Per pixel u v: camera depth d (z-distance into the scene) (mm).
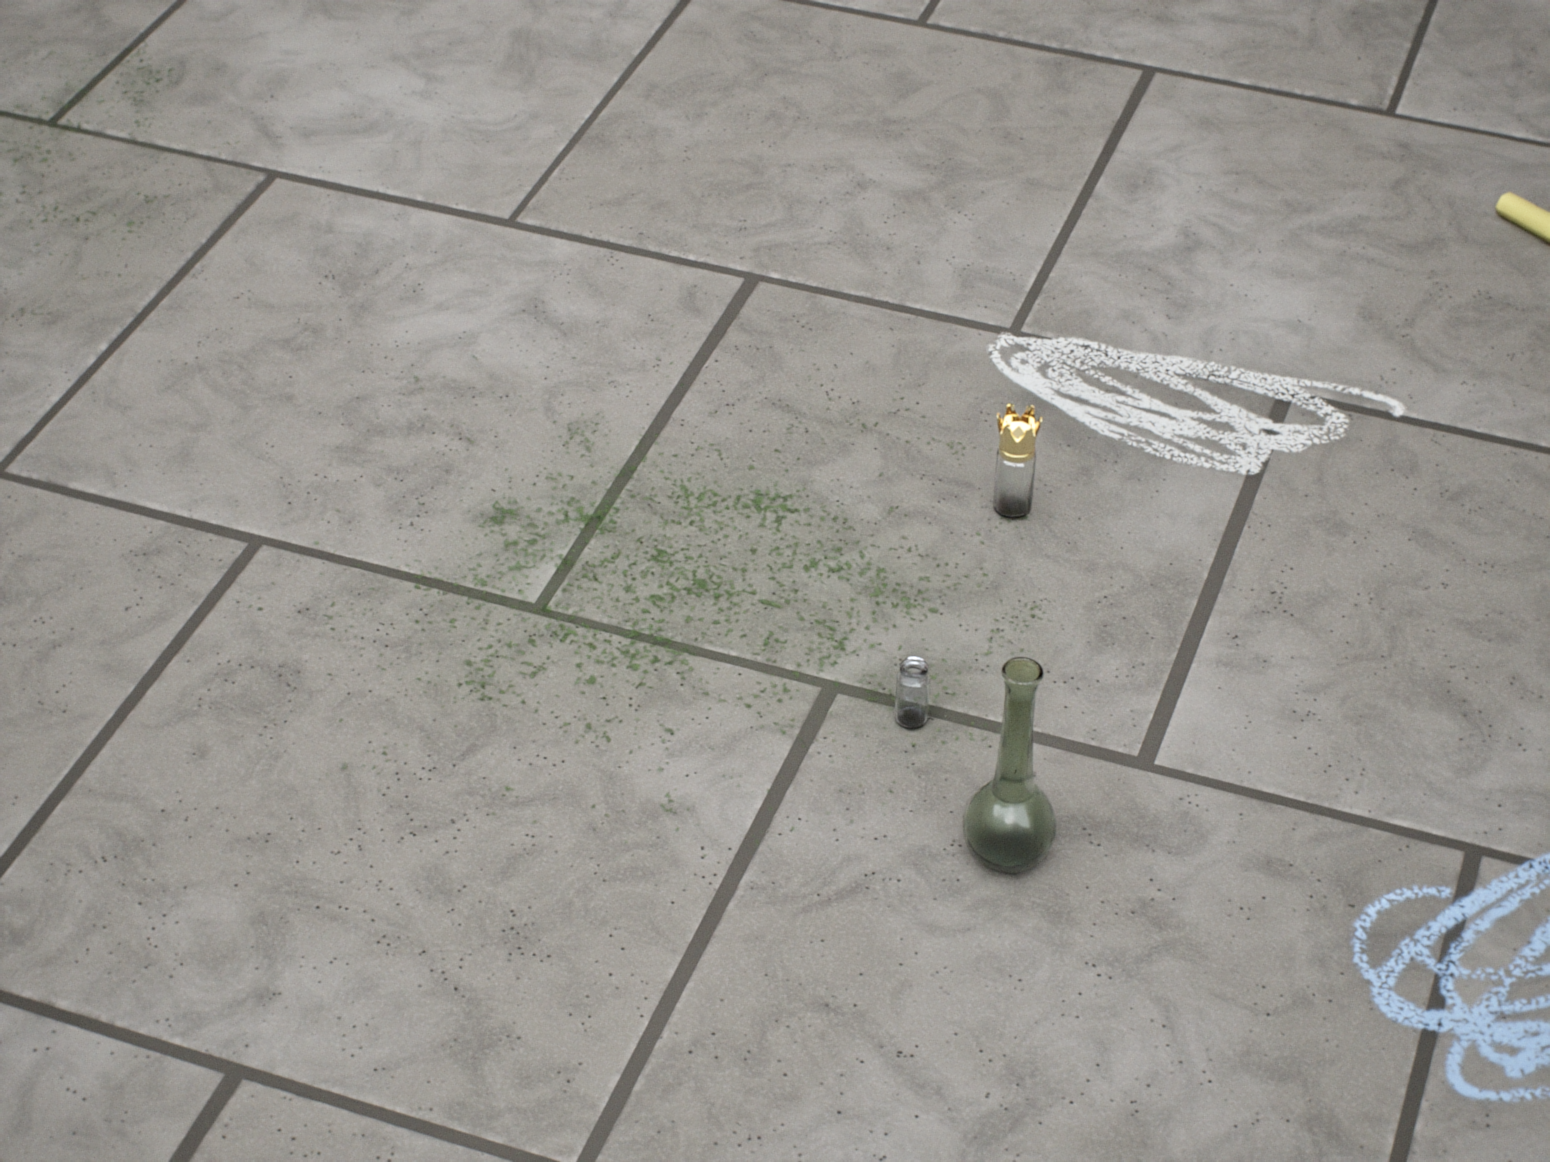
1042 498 2160
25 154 2515
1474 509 2155
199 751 1938
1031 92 2614
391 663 2007
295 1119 1700
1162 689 2000
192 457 2186
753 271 2388
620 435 2215
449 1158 1679
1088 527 2135
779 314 2340
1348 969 1800
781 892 1845
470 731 1957
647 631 2040
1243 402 2256
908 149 2536
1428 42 2692
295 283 2367
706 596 2068
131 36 2677
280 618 2044
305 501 2148
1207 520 2143
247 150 2522
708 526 2129
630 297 2357
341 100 2589
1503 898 1848
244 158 2512
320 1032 1751
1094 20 2714
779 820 1895
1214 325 2333
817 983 1786
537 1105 1711
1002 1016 1767
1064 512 2148
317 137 2540
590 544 2112
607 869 1860
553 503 2150
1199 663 2019
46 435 2205
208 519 2130
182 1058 1737
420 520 2132
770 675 2005
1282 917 1834
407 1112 1706
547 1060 1737
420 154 2520
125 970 1787
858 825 1893
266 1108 1706
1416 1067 1741
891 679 2003
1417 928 1827
